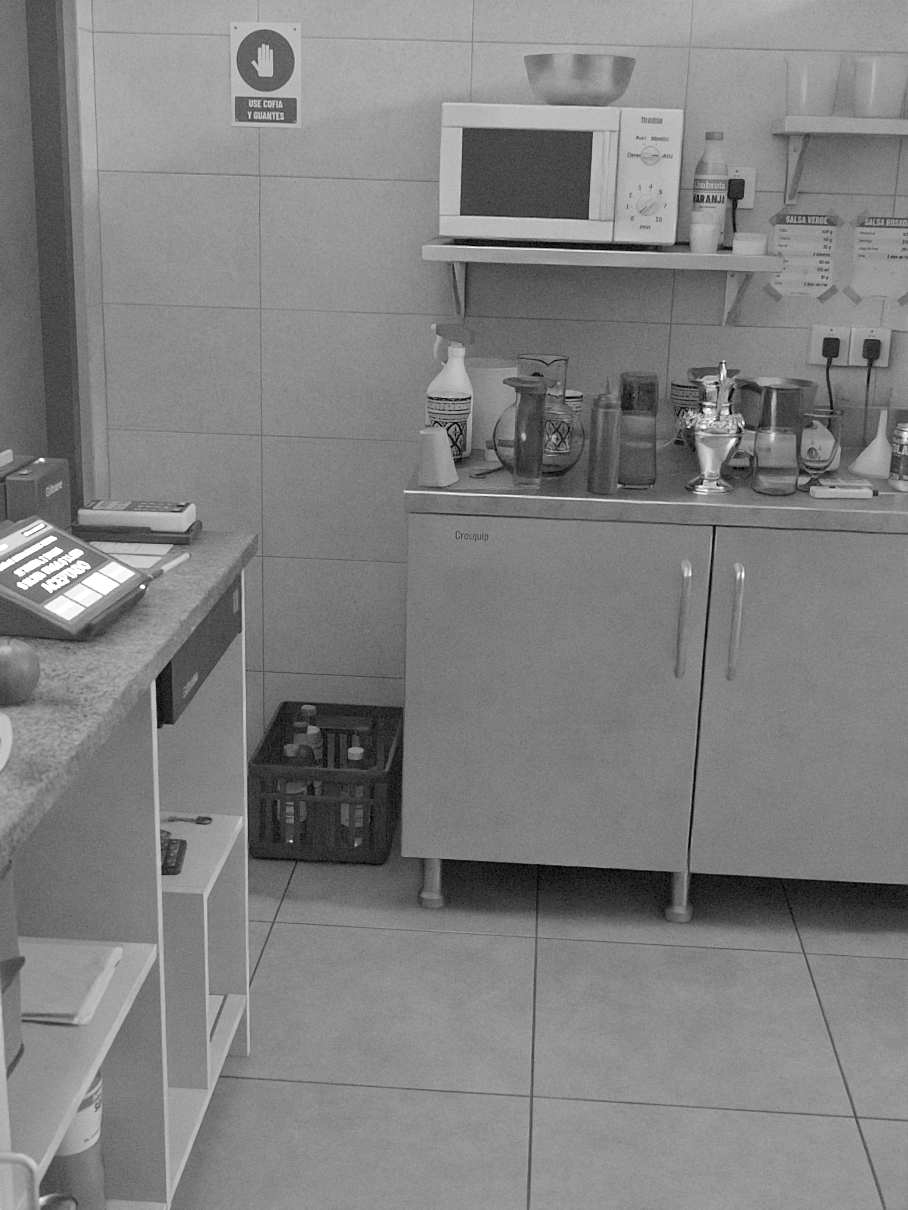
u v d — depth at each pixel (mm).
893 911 3034
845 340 3160
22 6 2958
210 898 2393
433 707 2791
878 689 2725
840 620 2693
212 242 3229
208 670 1992
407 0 3066
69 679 1580
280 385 3307
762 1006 2670
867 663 2712
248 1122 2302
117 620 1789
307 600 3442
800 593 2684
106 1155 1928
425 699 2788
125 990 1731
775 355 3218
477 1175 2197
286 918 2931
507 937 2884
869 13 3016
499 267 3204
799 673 2726
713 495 2699
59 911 1833
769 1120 2346
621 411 2652
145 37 3120
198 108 3153
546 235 2801
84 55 3078
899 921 2994
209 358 3300
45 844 1808
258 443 3347
